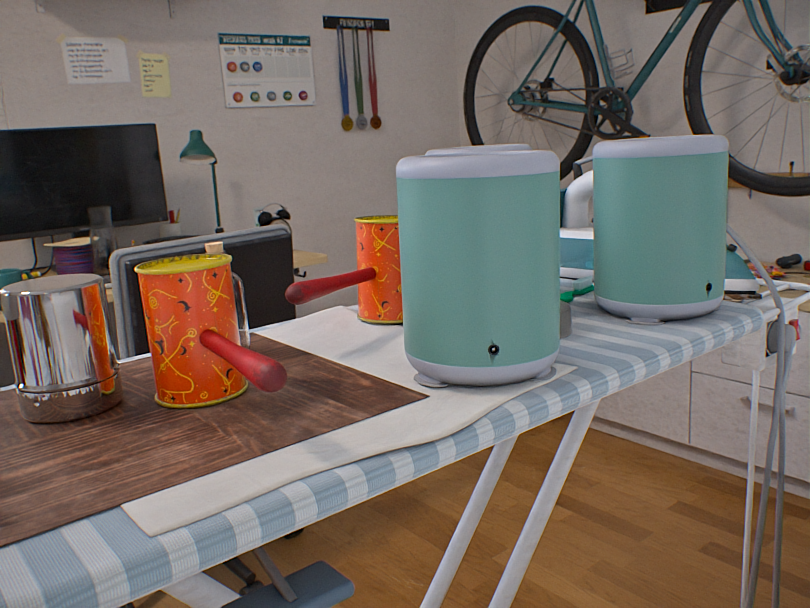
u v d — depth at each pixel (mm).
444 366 525
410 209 519
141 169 2426
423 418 486
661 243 650
